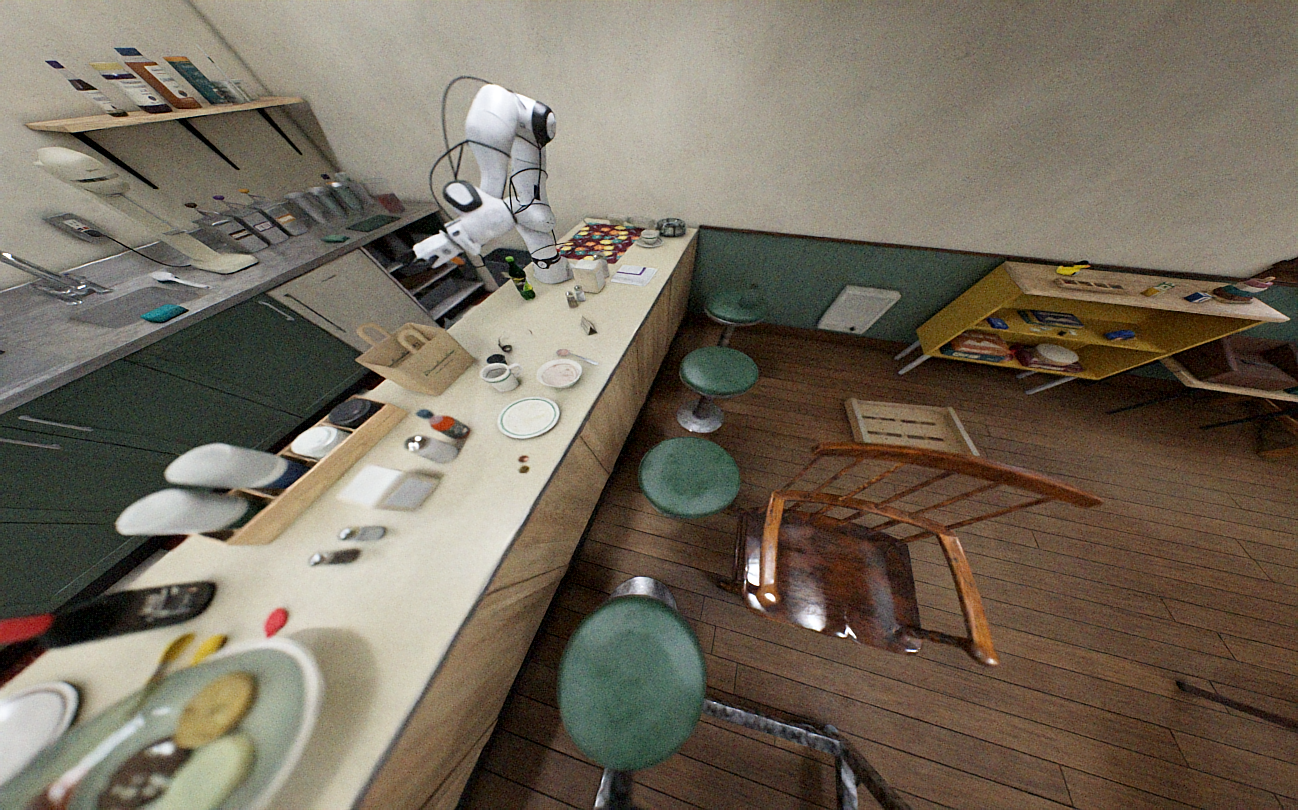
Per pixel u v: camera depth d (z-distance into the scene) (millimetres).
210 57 1454
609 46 1179
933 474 1655
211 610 597
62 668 543
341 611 596
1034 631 1220
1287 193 1110
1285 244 1236
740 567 1366
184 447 1348
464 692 703
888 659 1165
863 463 1700
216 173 1568
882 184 1373
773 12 1015
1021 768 992
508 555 701
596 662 707
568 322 1194
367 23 1288
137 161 1364
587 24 1140
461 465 798
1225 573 1351
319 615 592
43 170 1094
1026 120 1099
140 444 1236
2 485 1008
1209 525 1483
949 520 1498
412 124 1622
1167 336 1513
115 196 1188
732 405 1962
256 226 1571
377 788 499
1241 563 1377
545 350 1088
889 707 1082
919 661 1161
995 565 1371
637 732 637
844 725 1054
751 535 1094
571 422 886
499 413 907
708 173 1499
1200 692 1072
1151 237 1318
